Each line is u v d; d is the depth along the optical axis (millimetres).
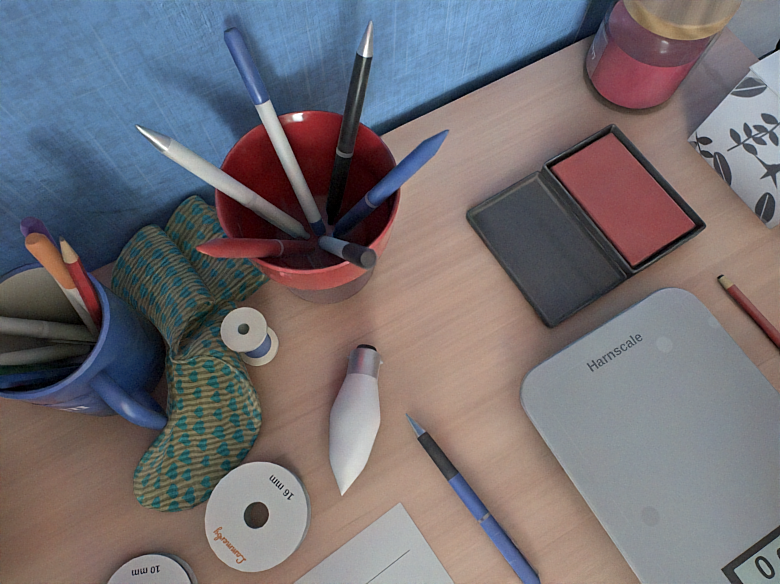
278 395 397
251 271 400
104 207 398
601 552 363
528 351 407
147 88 330
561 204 442
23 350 332
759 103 396
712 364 380
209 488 370
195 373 397
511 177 456
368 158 367
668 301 395
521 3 440
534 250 431
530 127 472
